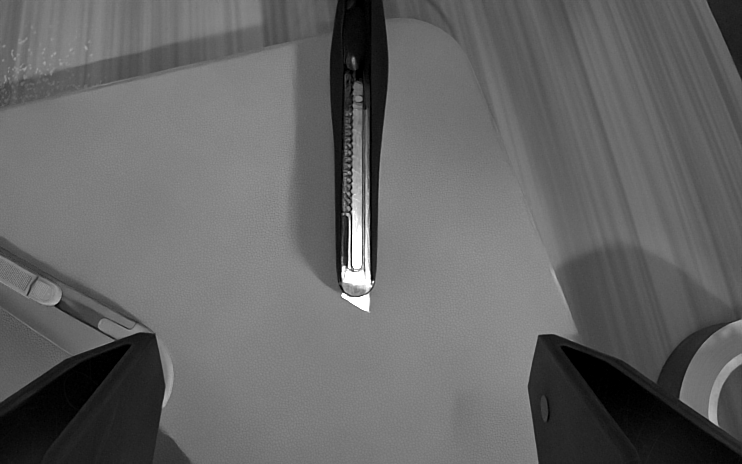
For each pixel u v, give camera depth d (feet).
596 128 0.814
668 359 0.665
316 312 0.654
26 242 0.655
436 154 0.760
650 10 0.918
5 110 0.731
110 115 0.744
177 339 0.623
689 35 0.902
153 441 0.323
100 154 0.718
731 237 0.750
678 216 0.760
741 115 0.842
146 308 0.636
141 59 0.803
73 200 0.686
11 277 0.610
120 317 0.614
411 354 0.640
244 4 0.860
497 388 0.628
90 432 0.242
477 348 0.648
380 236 0.703
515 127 0.805
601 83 0.849
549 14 0.898
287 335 0.638
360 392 0.615
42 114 0.734
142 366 0.315
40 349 0.599
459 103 0.797
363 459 0.580
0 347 0.593
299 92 0.785
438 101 0.796
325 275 0.675
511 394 0.626
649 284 0.713
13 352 0.593
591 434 0.262
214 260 0.671
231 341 0.629
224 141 0.743
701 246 0.742
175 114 0.754
